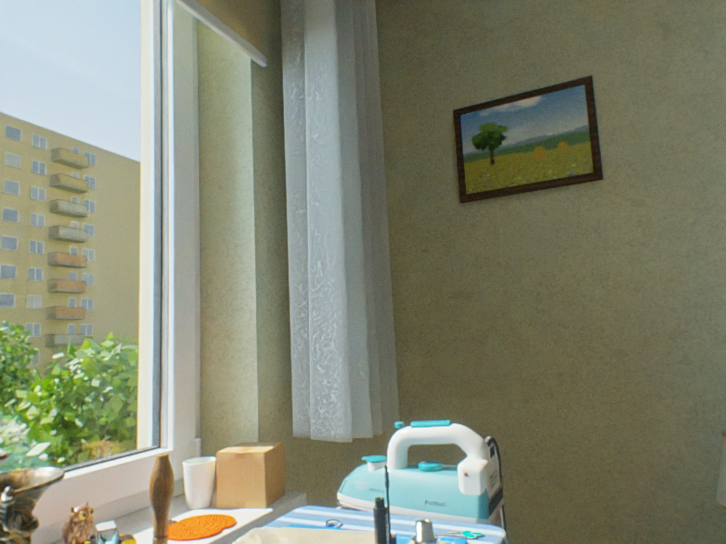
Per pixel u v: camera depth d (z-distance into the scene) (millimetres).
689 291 1496
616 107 1630
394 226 1918
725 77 1514
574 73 1695
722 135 1502
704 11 1555
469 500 816
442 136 1872
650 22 1614
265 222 1249
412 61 1955
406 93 1952
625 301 1563
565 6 1730
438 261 1830
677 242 1521
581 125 1653
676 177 1540
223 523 926
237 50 1286
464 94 1852
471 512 811
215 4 1143
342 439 1472
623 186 1598
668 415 1488
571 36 1712
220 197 1263
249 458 1029
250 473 1024
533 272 1686
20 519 366
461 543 709
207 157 1294
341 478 1445
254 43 1259
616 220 1596
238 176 1245
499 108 1774
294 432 1164
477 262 1769
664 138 1564
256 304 1185
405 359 1847
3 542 364
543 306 1662
